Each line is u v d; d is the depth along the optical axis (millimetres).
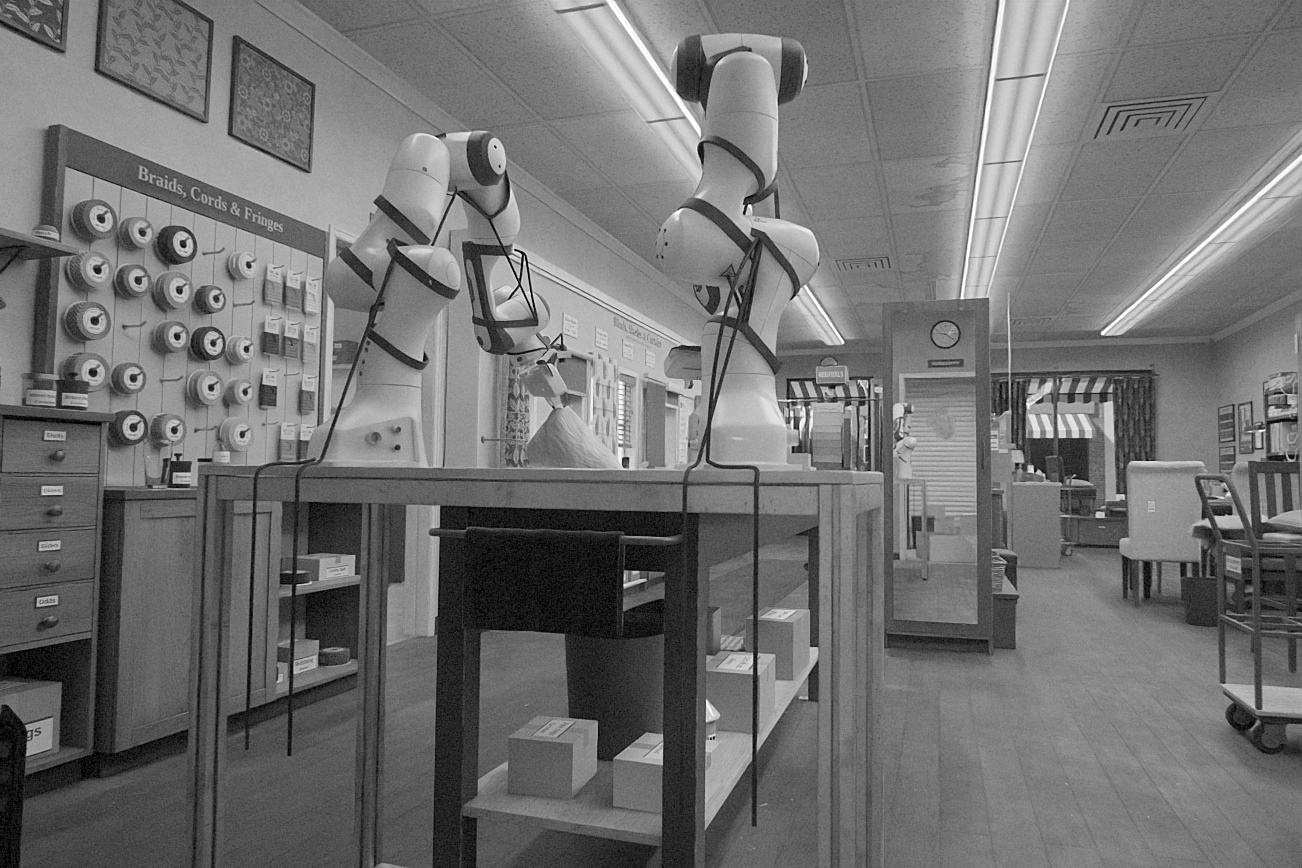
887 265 8336
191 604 2790
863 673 1389
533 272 5686
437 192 1560
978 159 5533
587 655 2117
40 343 2704
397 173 1541
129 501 2568
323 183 4048
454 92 4690
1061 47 4103
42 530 2374
